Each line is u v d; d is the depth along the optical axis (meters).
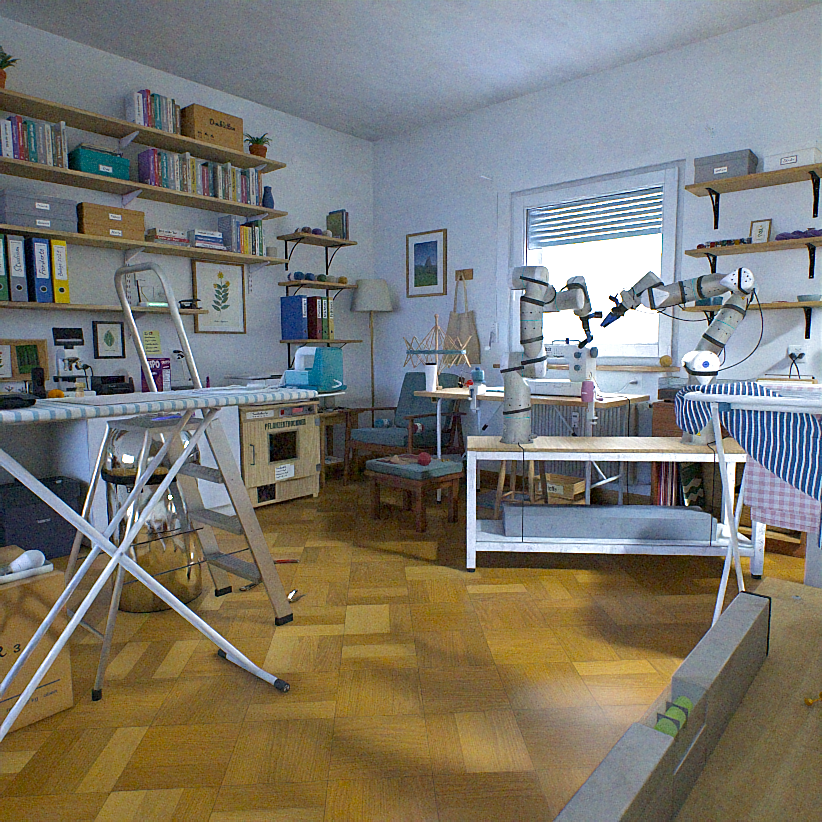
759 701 0.441
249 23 3.266
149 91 3.533
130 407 1.442
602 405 3.165
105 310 3.505
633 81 3.737
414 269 4.968
